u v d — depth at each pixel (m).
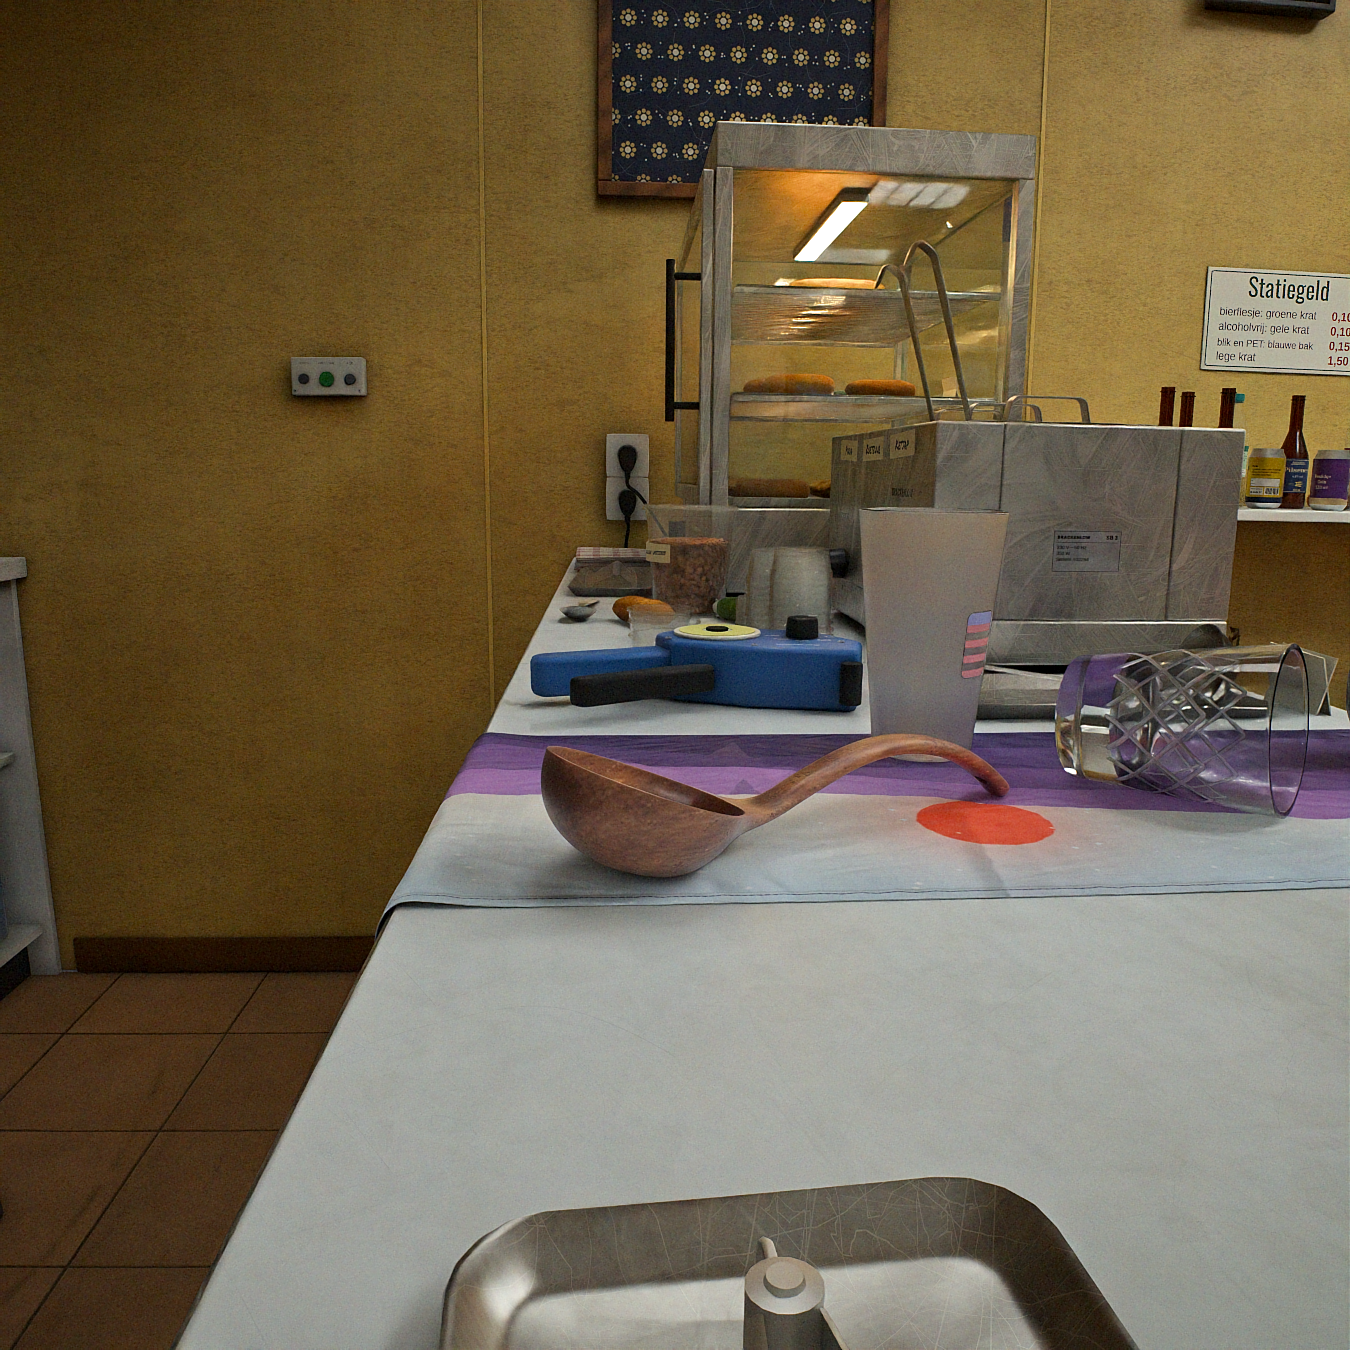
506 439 2.082
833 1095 0.292
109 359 2.000
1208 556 0.886
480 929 0.397
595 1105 0.286
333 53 1.922
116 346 1.997
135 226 1.957
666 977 0.361
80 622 2.093
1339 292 2.128
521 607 2.148
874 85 1.977
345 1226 0.237
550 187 1.996
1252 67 2.034
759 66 1.965
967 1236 0.228
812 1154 0.266
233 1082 1.839
